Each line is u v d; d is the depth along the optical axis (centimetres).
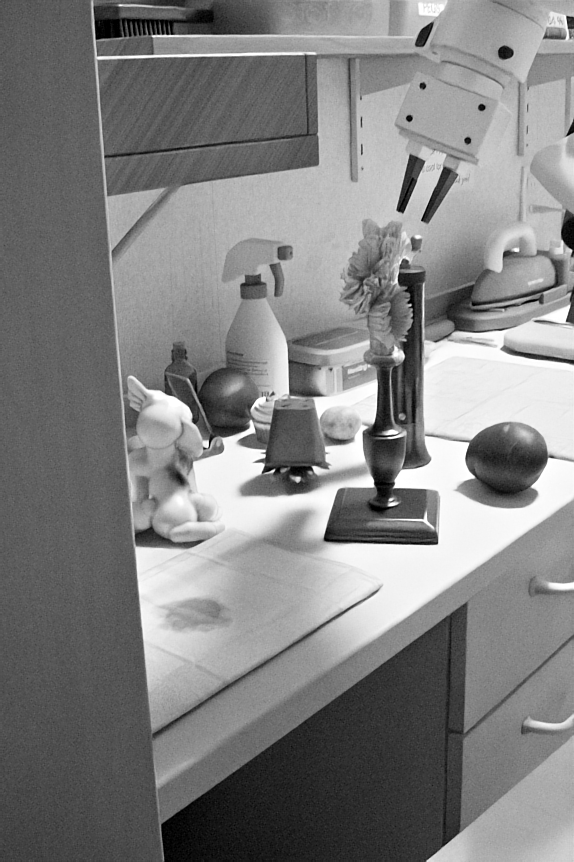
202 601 88.5
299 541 101.5
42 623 52.1
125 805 59.1
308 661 80.9
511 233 183.0
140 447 114.7
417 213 180.6
